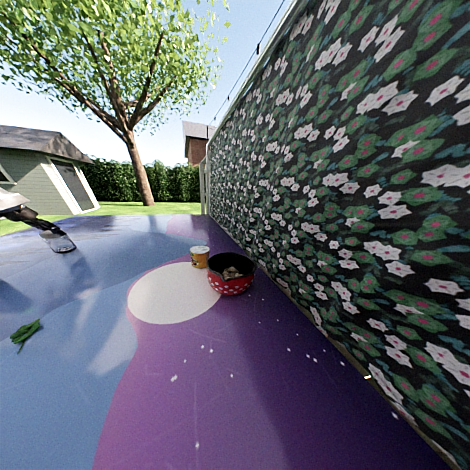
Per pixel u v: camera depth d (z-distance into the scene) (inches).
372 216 8.21
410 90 6.49
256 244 22.14
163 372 9.04
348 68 8.60
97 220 44.31
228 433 6.90
